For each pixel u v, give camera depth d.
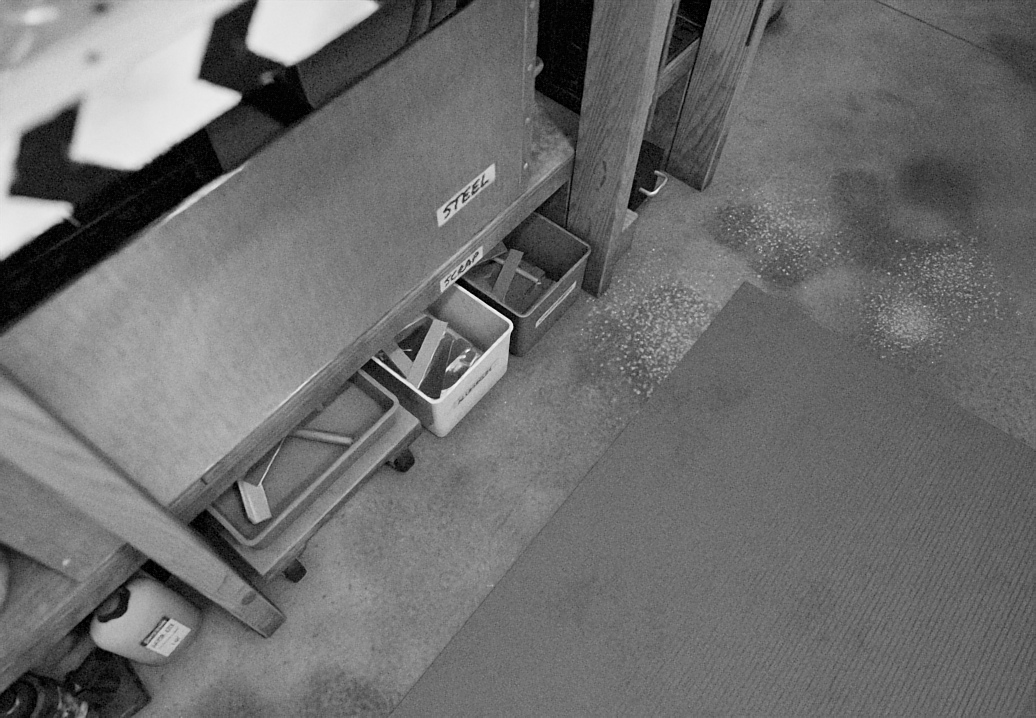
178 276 0.647
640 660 1.048
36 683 0.876
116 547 0.807
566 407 1.246
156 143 0.408
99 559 0.796
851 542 1.135
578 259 1.278
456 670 1.037
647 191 1.400
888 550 1.130
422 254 0.954
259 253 0.712
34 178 0.365
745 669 1.044
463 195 0.948
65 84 0.354
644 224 1.444
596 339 1.313
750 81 1.650
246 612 0.944
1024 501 1.172
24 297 0.811
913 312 1.351
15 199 0.364
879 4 1.791
